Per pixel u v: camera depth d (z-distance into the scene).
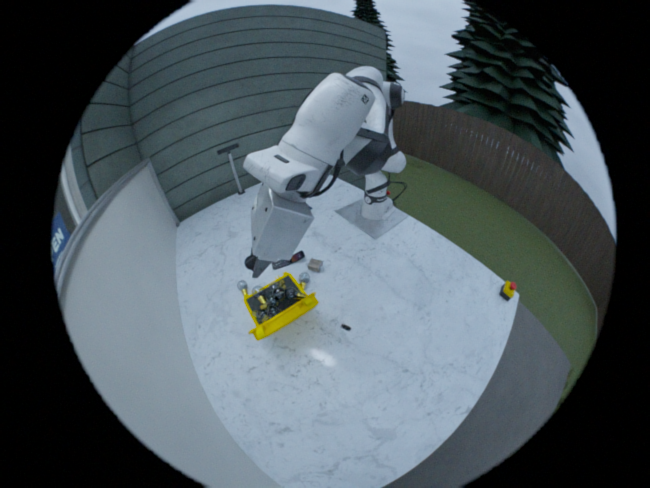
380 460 0.181
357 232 0.886
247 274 0.710
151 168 0.652
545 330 0.804
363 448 0.229
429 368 0.410
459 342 0.454
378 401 0.355
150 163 0.629
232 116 0.953
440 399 0.318
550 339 0.663
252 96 0.938
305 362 0.460
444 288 0.627
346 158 0.287
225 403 0.313
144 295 0.339
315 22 0.620
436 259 0.740
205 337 0.484
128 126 0.351
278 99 1.078
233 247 0.830
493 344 0.405
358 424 0.301
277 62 0.826
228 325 0.535
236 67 0.683
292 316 0.398
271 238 0.234
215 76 0.640
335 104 0.164
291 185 0.187
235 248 0.825
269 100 1.042
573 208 1.023
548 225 1.883
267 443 0.228
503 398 0.531
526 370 0.609
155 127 0.574
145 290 0.358
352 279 0.689
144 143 0.572
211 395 0.321
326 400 0.367
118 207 0.293
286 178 0.170
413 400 0.339
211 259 0.771
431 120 3.457
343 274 0.707
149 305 0.344
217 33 0.332
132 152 0.477
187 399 0.219
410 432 0.251
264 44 0.638
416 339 0.494
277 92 1.029
